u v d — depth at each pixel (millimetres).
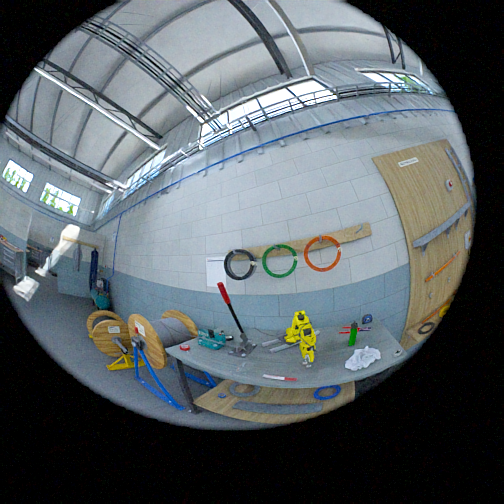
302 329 397
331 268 726
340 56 1281
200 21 915
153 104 2582
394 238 588
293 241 999
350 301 611
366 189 828
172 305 1324
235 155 1622
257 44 1493
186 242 1565
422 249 375
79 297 1912
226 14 789
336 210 922
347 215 863
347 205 885
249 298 995
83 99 895
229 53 1668
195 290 1265
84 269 2493
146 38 986
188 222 1666
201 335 647
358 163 918
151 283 1632
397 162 677
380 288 518
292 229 1056
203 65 1948
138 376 373
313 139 1229
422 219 441
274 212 1186
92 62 929
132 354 783
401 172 642
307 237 973
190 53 1633
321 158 1124
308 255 918
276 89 1993
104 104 2181
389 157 734
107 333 734
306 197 1087
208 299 1159
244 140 1721
